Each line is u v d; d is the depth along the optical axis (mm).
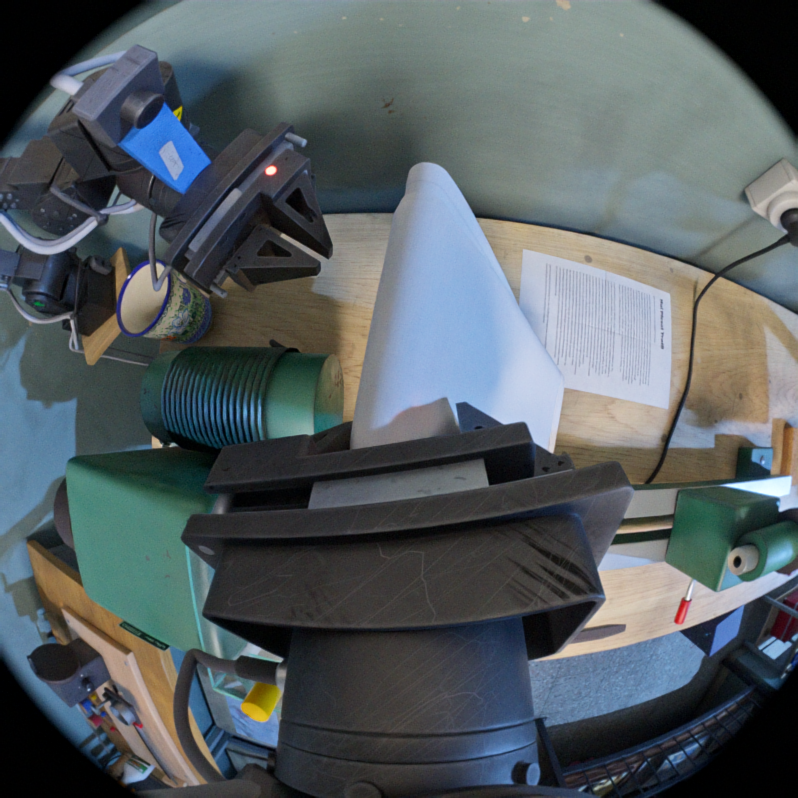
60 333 608
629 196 299
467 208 140
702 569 215
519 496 60
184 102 189
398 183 363
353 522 64
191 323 354
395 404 112
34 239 129
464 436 76
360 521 64
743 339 358
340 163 325
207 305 380
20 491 459
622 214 340
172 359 252
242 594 58
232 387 230
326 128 265
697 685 1029
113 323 407
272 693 125
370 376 114
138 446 994
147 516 150
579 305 380
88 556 152
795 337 343
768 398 348
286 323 402
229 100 204
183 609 146
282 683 67
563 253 385
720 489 261
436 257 120
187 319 342
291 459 84
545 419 263
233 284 411
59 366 619
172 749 366
